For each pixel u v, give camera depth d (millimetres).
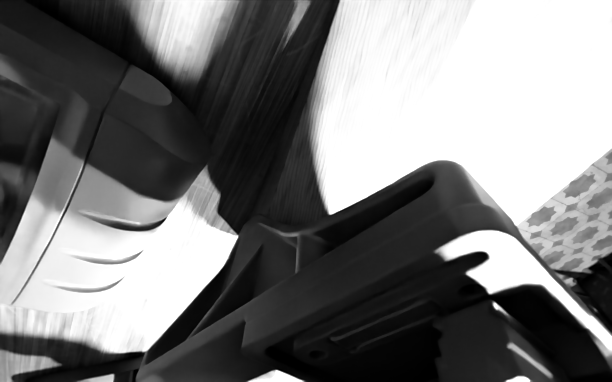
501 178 200
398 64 134
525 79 158
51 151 108
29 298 150
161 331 257
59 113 100
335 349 61
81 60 102
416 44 132
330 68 130
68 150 107
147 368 93
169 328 107
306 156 146
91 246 135
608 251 1939
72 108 100
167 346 104
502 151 186
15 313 218
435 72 139
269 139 160
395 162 157
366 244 53
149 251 198
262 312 64
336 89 134
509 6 135
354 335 58
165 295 228
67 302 156
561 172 204
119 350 266
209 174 168
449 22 130
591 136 188
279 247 115
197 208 181
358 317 54
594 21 145
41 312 221
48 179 114
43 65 93
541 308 53
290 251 107
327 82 132
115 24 120
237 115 149
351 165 153
